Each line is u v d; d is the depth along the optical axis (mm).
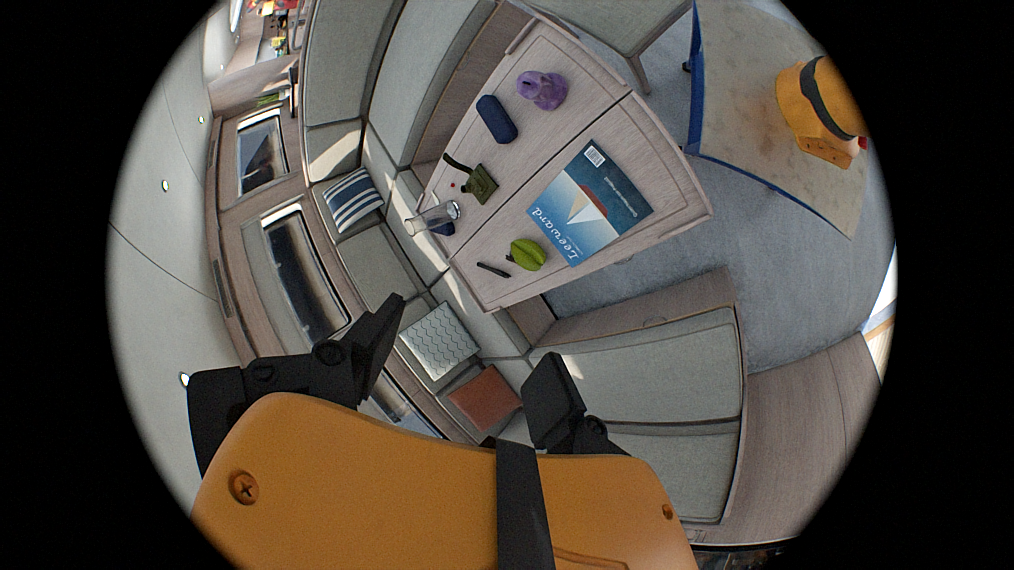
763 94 102
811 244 284
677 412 647
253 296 904
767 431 332
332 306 2958
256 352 852
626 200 433
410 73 697
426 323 1368
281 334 1005
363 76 778
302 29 930
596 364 848
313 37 358
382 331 67
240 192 2126
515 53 387
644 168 376
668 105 540
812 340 313
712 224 644
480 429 1381
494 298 949
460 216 837
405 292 1495
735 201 530
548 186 544
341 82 718
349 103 892
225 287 737
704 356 501
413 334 1340
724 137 211
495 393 1397
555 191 539
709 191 598
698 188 305
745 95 134
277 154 2777
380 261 1464
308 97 652
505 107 498
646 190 396
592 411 1025
